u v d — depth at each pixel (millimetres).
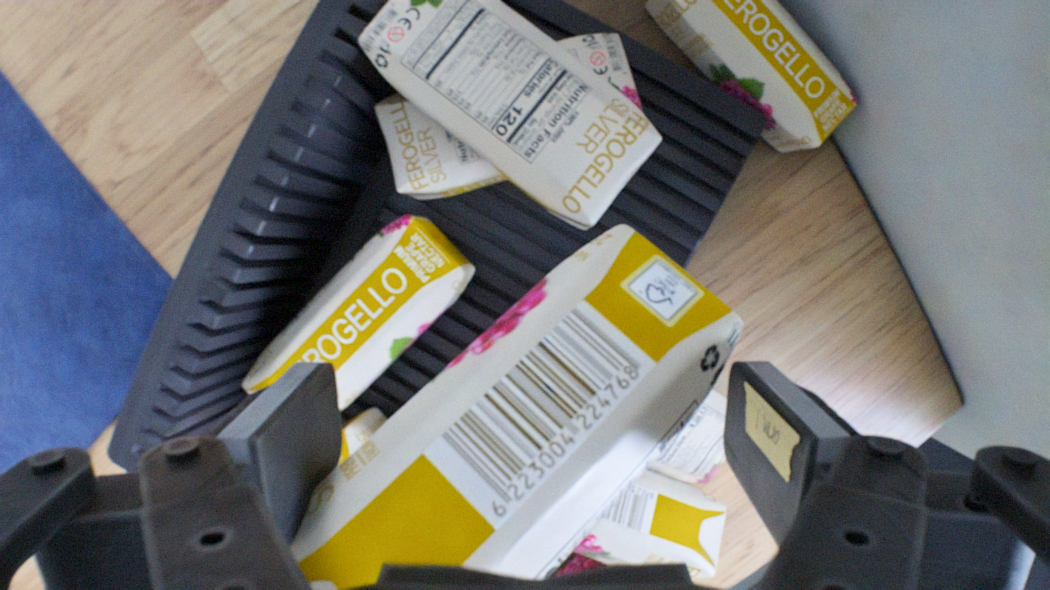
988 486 67
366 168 284
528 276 274
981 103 194
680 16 254
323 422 112
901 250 309
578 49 228
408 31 191
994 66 178
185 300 208
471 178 240
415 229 234
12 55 268
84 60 272
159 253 288
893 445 73
